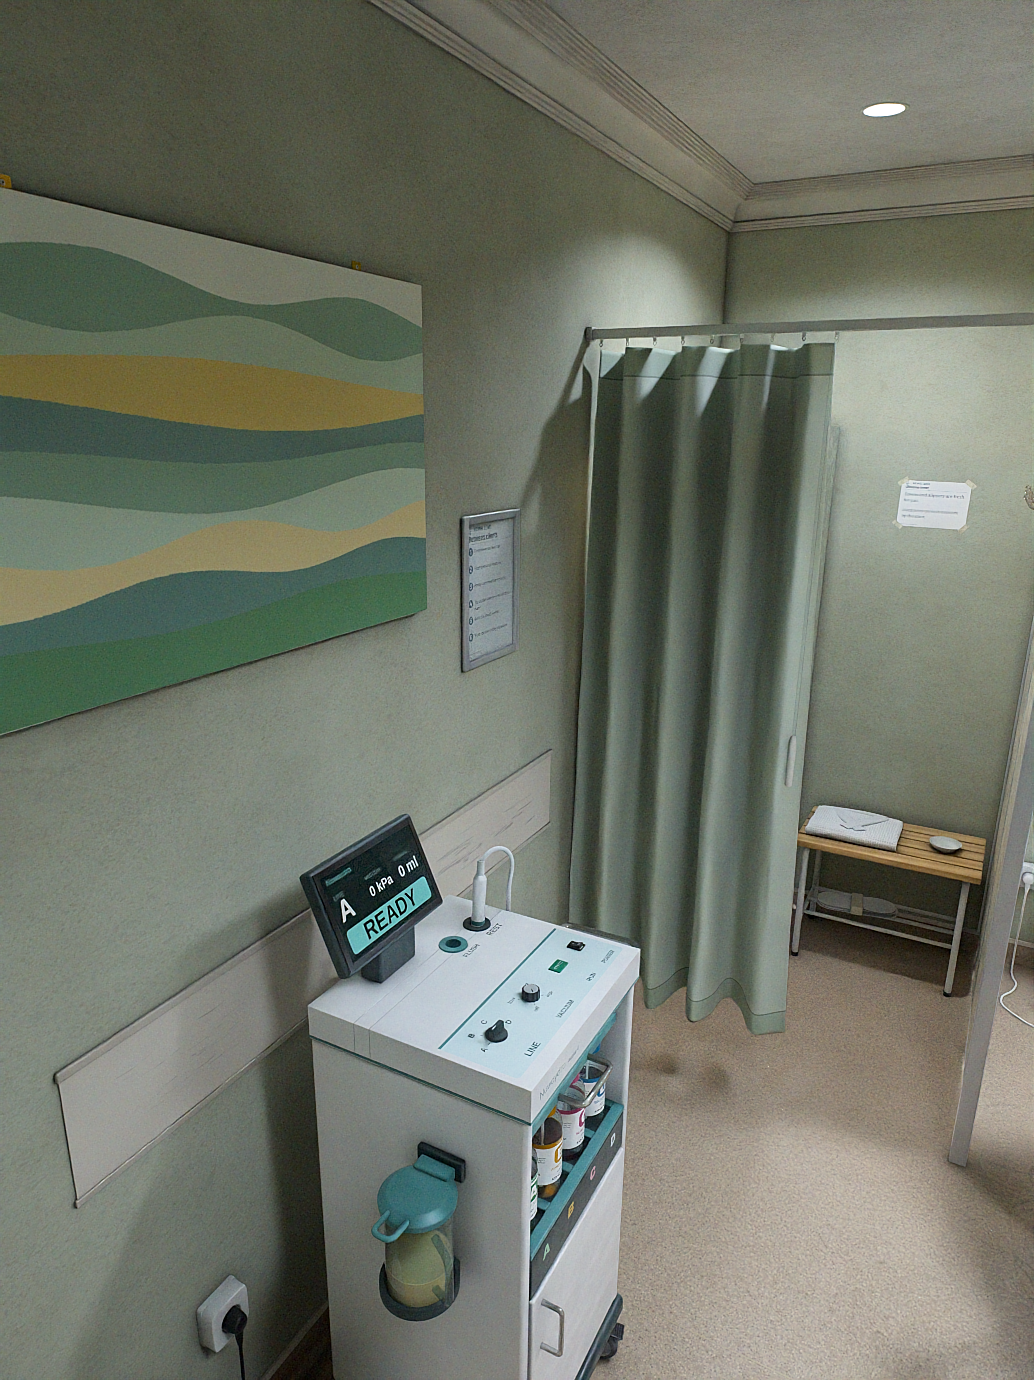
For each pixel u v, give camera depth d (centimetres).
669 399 229.3
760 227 304.4
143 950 131.7
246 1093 156.4
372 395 154.6
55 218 102.0
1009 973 318.1
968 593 303.2
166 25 112.9
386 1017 141.2
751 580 224.3
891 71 200.0
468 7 159.7
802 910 322.5
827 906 326.6
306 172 137.0
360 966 142.6
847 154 261.2
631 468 224.7
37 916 115.7
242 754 143.4
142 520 118.0
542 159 196.1
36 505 105.0
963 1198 224.9
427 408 172.9
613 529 245.1
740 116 230.3
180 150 117.3
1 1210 117.5
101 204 108.9
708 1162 234.9
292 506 141.7
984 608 302.0
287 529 141.5
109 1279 135.4
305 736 156.0
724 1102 255.8
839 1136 244.1
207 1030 145.3
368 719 171.1
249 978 152.2
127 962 129.5
